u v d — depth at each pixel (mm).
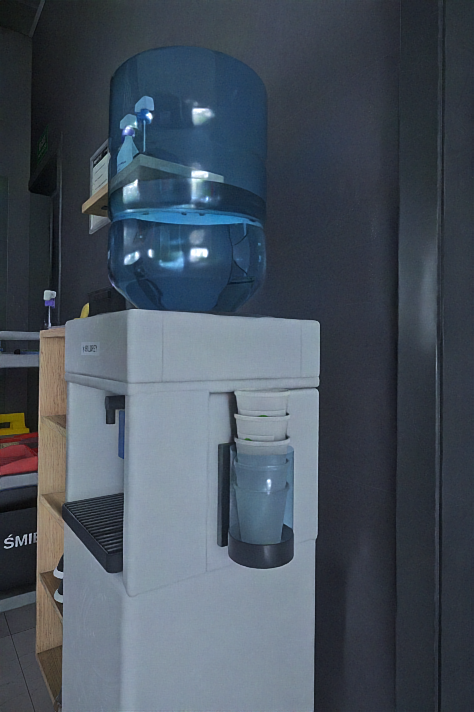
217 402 632
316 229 859
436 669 643
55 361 1304
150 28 1508
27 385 3199
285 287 931
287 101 933
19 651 1400
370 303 754
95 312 1190
